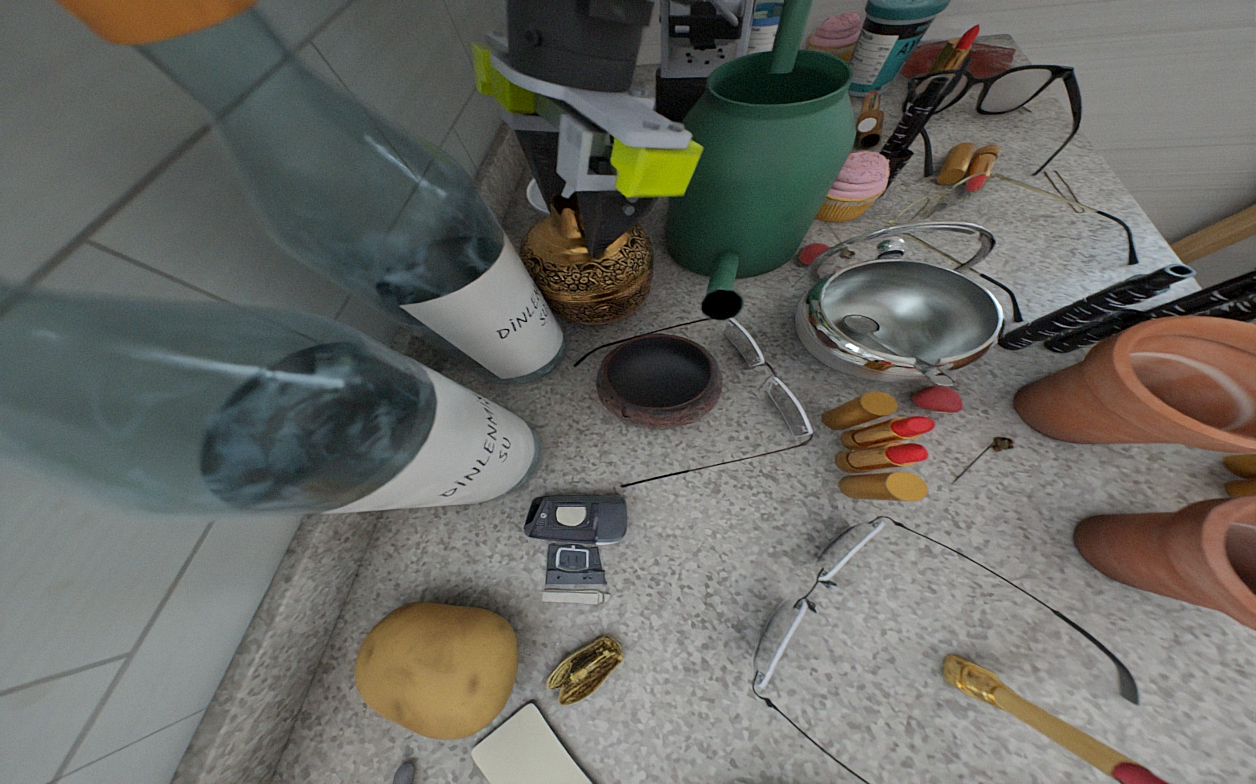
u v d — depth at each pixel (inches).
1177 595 6.79
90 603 5.52
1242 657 7.18
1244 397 7.41
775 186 9.07
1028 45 18.84
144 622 6.13
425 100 11.50
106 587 5.67
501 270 7.19
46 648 5.15
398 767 7.85
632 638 8.45
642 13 4.93
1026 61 17.14
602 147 5.80
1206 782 6.50
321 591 8.77
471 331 7.98
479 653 7.24
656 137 5.01
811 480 9.61
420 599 9.34
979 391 10.19
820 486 9.51
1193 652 7.29
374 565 9.86
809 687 7.70
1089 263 11.70
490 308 7.60
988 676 7.00
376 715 8.32
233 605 7.43
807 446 10.03
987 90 14.62
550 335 10.36
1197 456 8.86
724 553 9.04
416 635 7.49
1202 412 7.86
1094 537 7.92
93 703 5.64
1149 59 18.95
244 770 7.40
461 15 12.87
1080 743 5.28
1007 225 12.78
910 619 8.04
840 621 8.16
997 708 6.63
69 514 5.25
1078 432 8.59
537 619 8.84
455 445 6.06
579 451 10.70
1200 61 18.84
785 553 8.90
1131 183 25.71
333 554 9.01
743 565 8.88
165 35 3.35
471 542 9.85
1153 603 7.70
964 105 16.14
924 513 8.96
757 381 11.10
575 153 5.90
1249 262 31.86
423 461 5.43
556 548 9.49
